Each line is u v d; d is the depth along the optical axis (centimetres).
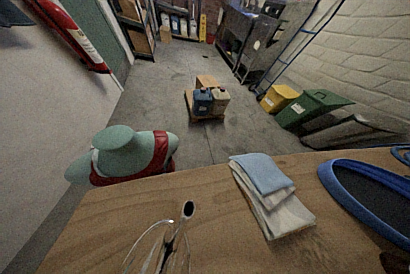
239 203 23.3
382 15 133.7
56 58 94.0
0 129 67.9
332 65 153.8
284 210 23.3
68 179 43.6
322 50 162.3
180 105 169.4
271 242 20.9
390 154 39.3
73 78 101.0
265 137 153.5
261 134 156.1
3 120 68.9
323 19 165.5
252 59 204.7
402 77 123.3
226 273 18.1
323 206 26.4
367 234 25.1
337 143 135.1
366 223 25.7
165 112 154.3
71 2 122.7
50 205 82.3
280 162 31.4
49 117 82.6
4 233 70.0
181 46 341.7
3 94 70.4
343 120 128.1
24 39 82.6
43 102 81.5
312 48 171.0
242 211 22.6
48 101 83.7
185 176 24.8
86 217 19.5
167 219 19.5
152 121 140.1
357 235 24.6
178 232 10.7
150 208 20.6
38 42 87.8
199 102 121.0
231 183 25.5
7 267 72.6
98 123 116.3
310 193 27.5
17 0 86.7
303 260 20.7
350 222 25.7
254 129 160.6
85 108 105.4
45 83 84.5
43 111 80.7
